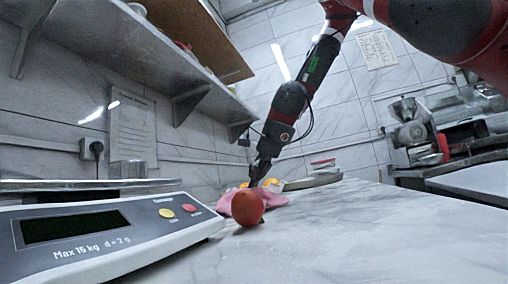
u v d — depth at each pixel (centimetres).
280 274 14.0
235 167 158.1
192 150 108.2
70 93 51.3
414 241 12.9
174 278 15.5
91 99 58.3
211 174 121.2
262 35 206.1
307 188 88.7
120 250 14.3
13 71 36.1
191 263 19.0
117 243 14.9
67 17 40.8
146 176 30.9
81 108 54.3
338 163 159.7
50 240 11.2
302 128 175.5
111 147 60.1
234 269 16.3
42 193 16.8
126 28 51.2
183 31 106.4
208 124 132.5
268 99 191.9
